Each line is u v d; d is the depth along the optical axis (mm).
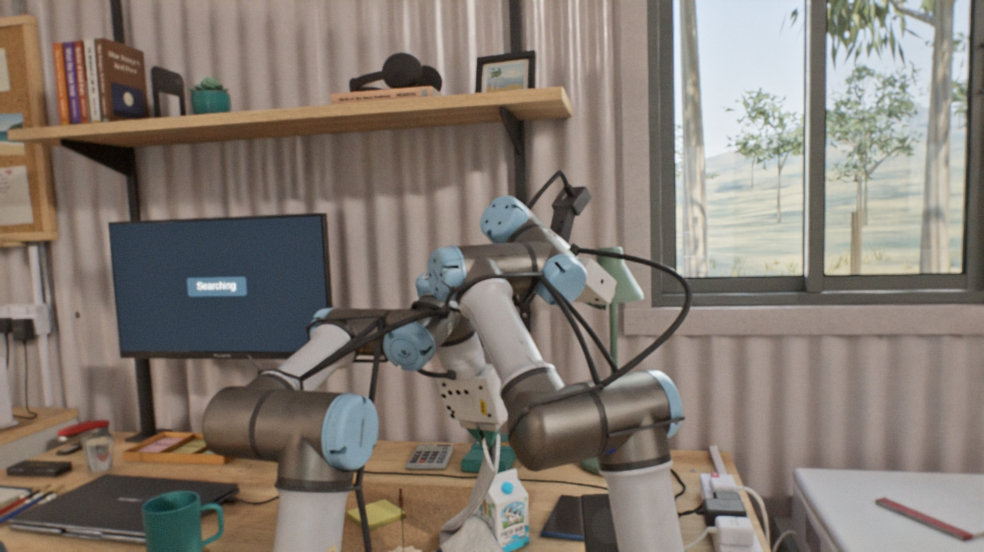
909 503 1103
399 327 744
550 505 1190
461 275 722
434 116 1353
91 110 1491
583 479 1302
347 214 1568
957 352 1347
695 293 1488
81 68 1483
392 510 1160
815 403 1409
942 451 1361
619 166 1446
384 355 846
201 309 1480
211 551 1066
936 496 1125
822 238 1403
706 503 1020
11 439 1562
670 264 1498
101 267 1726
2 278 1805
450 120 1415
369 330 803
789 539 1313
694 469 1324
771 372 1427
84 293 1738
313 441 625
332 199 1589
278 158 1596
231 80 1602
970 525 1019
